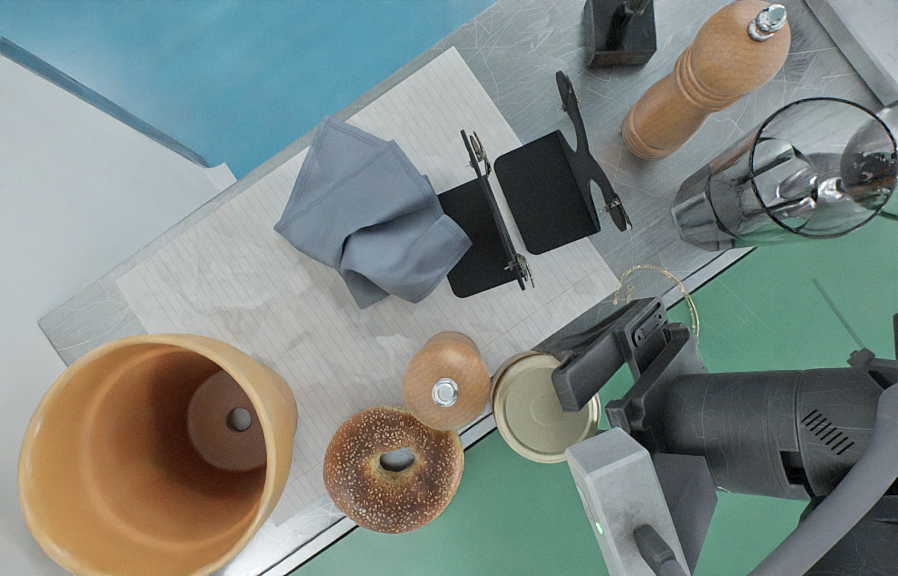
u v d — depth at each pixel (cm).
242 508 34.0
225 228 42.3
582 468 19.0
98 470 32.7
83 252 54.4
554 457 33.8
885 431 15.7
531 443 34.0
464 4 121.1
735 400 23.3
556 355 33.1
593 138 42.2
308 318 42.0
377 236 40.2
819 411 20.7
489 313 41.8
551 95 42.3
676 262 41.8
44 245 49.4
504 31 42.5
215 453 40.6
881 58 40.5
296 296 42.0
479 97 42.4
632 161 42.1
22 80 67.4
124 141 83.9
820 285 41.3
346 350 41.8
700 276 41.6
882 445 15.4
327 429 41.7
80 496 31.5
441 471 38.9
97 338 42.2
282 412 31.3
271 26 121.5
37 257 47.5
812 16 42.2
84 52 121.9
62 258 50.5
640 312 28.7
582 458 19.6
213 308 42.1
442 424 27.1
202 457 40.5
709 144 42.0
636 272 41.8
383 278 38.4
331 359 41.8
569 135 42.2
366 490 38.5
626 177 42.0
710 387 24.6
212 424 40.6
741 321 41.3
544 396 34.1
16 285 43.1
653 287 41.7
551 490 41.1
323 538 41.3
